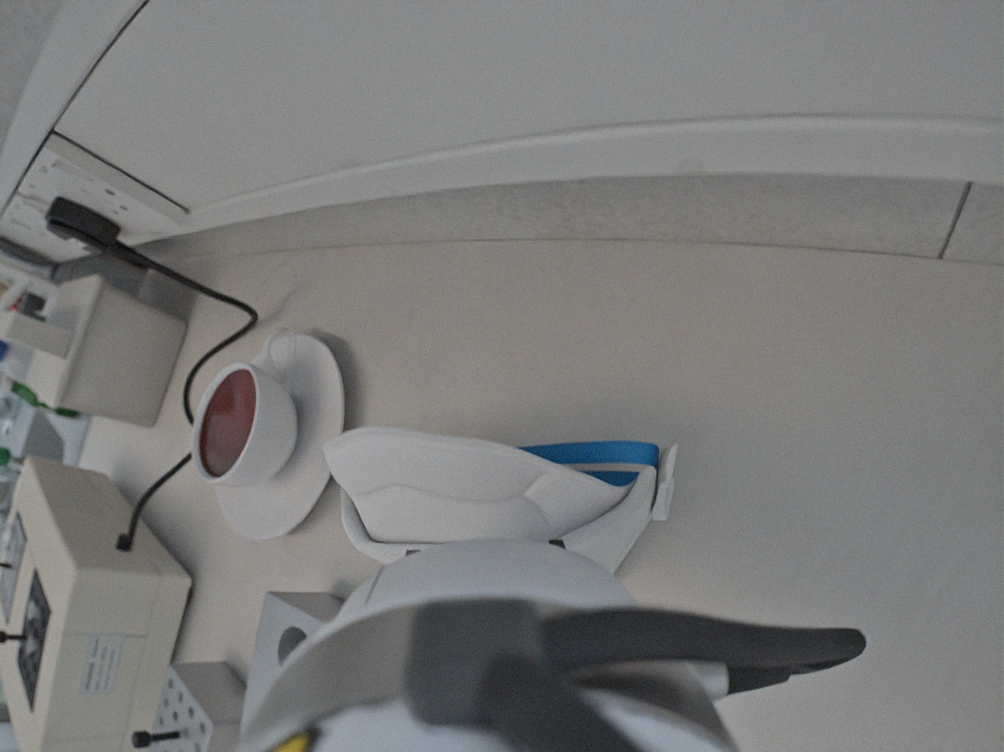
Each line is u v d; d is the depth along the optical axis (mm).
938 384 176
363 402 352
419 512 173
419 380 331
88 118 178
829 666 87
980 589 145
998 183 81
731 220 230
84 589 309
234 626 356
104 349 469
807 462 199
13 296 579
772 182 193
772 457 208
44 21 192
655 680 52
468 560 103
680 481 227
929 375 180
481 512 163
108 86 151
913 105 77
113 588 328
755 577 196
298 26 110
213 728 269
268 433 322
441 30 102
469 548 110
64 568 315
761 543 199
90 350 456
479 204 295
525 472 158
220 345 482
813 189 186
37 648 317
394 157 163
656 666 56
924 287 189
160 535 457
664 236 266
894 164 92
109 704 326
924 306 187
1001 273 170
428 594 66
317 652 60
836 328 208
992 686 131
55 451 1009
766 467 208
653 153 122
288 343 396
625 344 263
